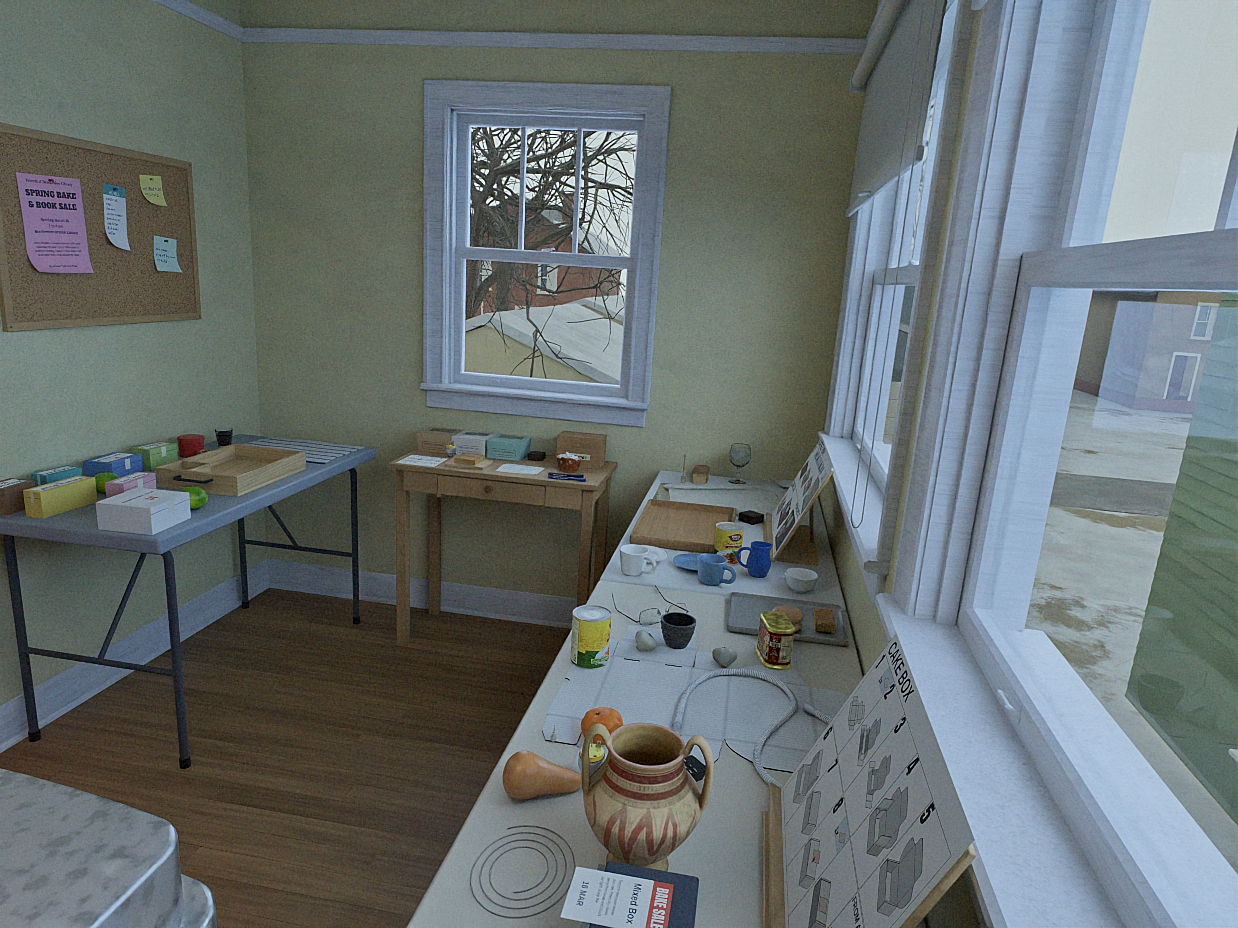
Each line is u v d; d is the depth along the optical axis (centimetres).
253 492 250.9
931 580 120.5
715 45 277.4
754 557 204.7
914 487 123.7
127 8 253.2
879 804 86.9
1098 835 70.0
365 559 350.2
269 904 185.3
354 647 309.7
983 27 108.7
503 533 335.7
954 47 125.9
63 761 231.2
